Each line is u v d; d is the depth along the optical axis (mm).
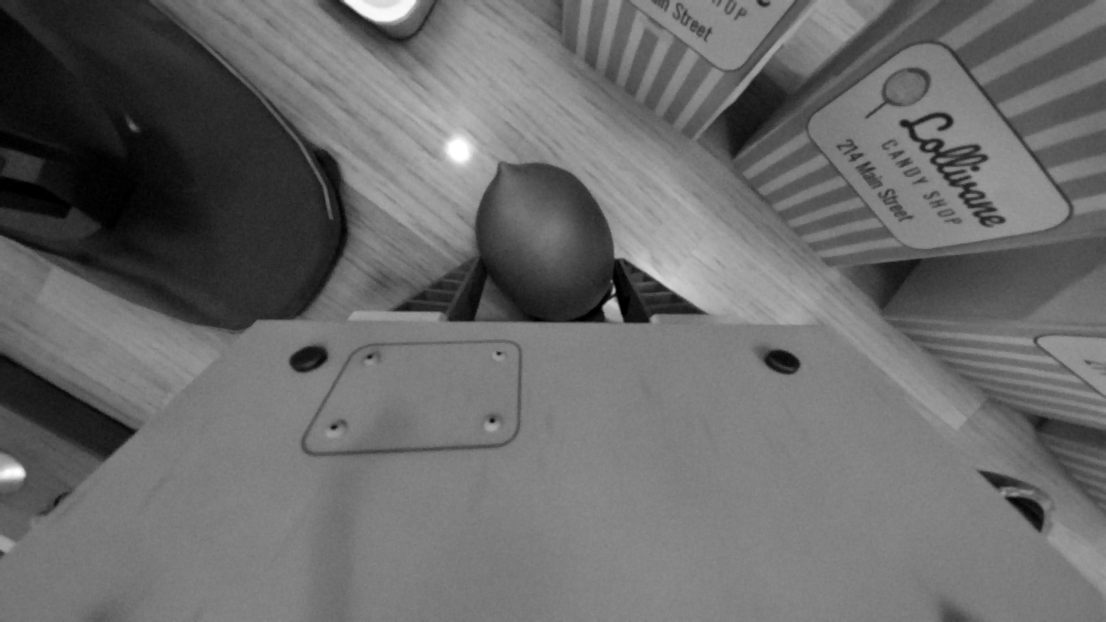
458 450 50
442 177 167
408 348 67
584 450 51
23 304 173
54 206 101
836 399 59
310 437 51
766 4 96
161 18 133
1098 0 64
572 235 110
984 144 93
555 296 122
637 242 174
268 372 61
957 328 151
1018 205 98
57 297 172
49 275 171
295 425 53
